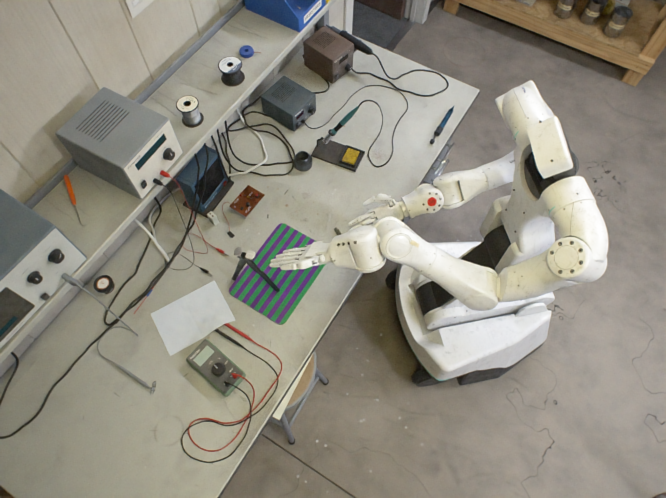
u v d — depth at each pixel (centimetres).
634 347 223.8
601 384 216.2
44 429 130.8
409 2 311.2
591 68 302.7
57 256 96.1
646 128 281.6
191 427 131.3
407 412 210.3
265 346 141.4
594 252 105.8
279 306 146.5
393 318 229.2
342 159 169.0
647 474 200.0
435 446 204.2
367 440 205.1
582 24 288.2
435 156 172.4
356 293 234.7
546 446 204.5
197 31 139.2
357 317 229.3
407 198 151.5
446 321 185.1
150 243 156.1
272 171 169.0
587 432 207.1
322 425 207.6
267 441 204.6
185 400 134.5
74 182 116.1
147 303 147.0
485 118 284.0
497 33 316.1
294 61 192.7
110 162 103.1
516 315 190.1
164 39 129.7
